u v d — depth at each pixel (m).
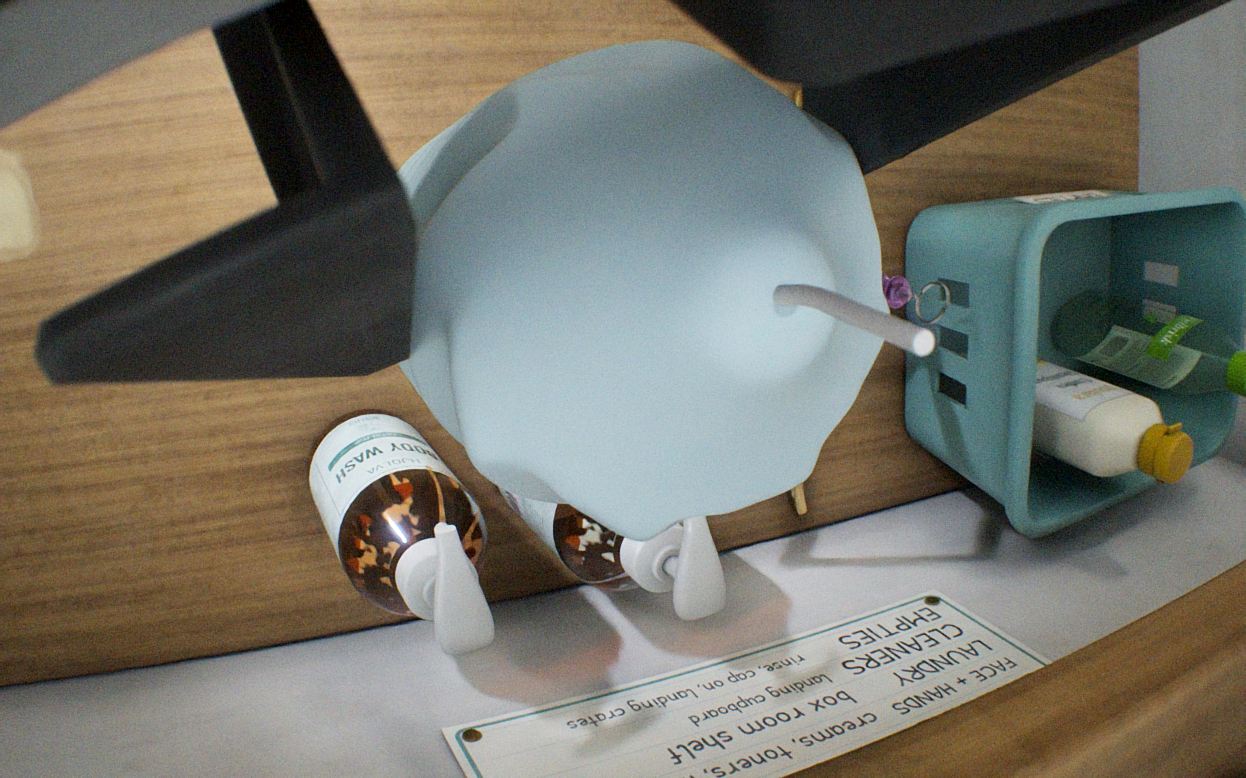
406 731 0.467
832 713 0.467
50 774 0.407
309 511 0.525
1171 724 0.136
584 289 0.115
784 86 0.575
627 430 0.122
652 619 0.571
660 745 0.451
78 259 0.440
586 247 0.115
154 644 0.505
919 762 0.127
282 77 0.074
